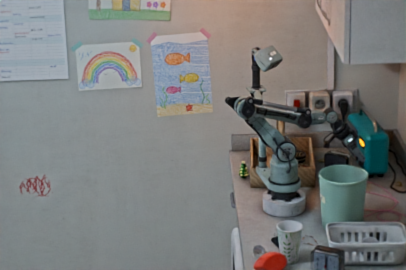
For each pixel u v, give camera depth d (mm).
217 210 4308
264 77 4138
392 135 4202
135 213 4305
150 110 4170
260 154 3783
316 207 3701
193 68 4119
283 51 4107
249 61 4117
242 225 3584
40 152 4215
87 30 4066
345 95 4114
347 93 4121
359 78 4147
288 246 3292
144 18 4054
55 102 4152
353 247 3272
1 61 4090
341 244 3263
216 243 4353
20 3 4022
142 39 4081
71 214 4300
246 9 4053
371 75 4144
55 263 4366
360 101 4176
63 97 4147
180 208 4302
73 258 4361
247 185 3894
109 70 4115
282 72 4133
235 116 4185
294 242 3289
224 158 4239
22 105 4153
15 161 4225
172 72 4122
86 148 4214
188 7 4046
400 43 3338
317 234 3507
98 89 4139
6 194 4267
